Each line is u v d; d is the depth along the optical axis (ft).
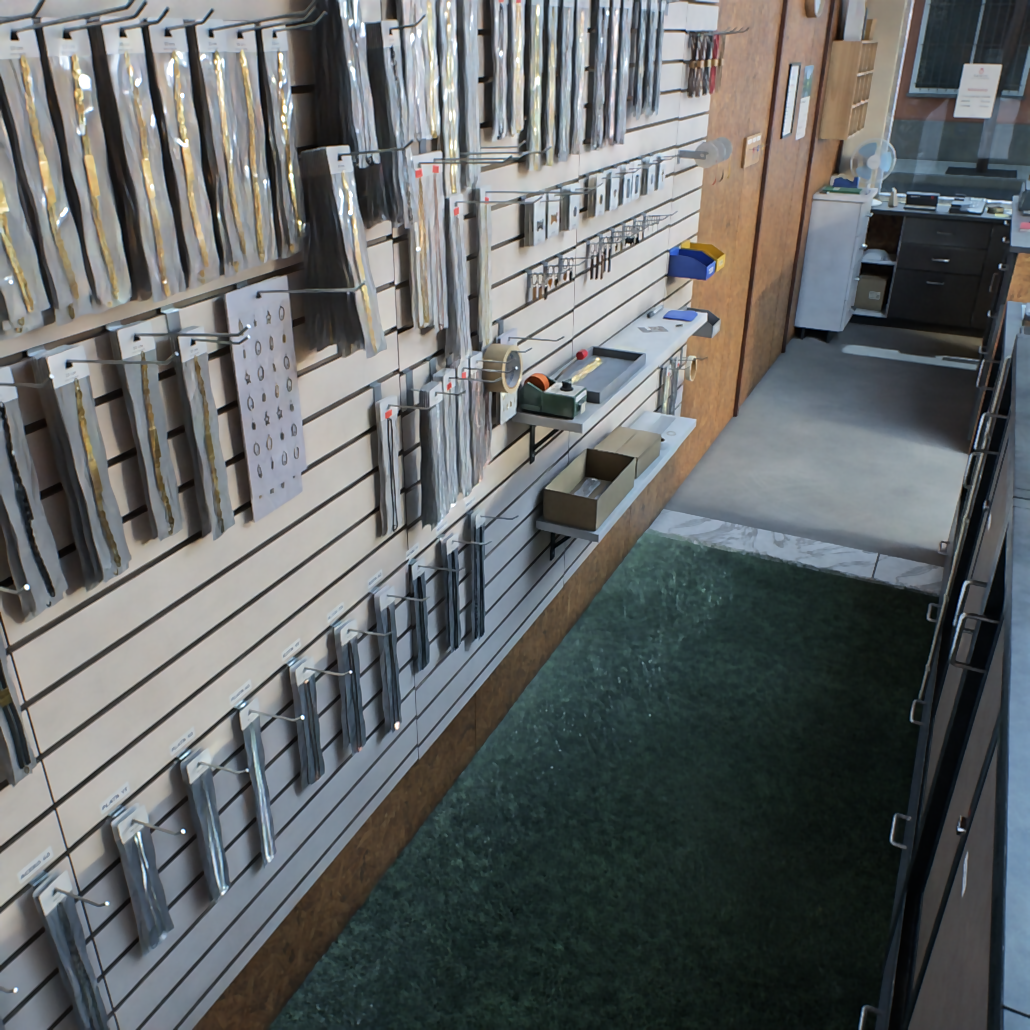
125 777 4.231
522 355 7.210
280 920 5.694
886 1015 5.352
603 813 7.780
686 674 9.465
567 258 7.453
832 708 8.977
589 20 7.060
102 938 4.310
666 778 8.148
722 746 8.516
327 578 5.390
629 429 9.414
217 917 5.095
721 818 7.722
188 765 4.474
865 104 19.166
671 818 7.710
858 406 16.270
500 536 7.545
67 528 3.657
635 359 8.260
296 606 5.167
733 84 11.578
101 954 4.326
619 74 7.659
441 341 6.025
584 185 7.626
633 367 7.953
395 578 6.117
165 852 4.589
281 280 4.385
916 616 10.386
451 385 6.006
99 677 3.966
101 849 4.186
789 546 11.817
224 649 4.680
